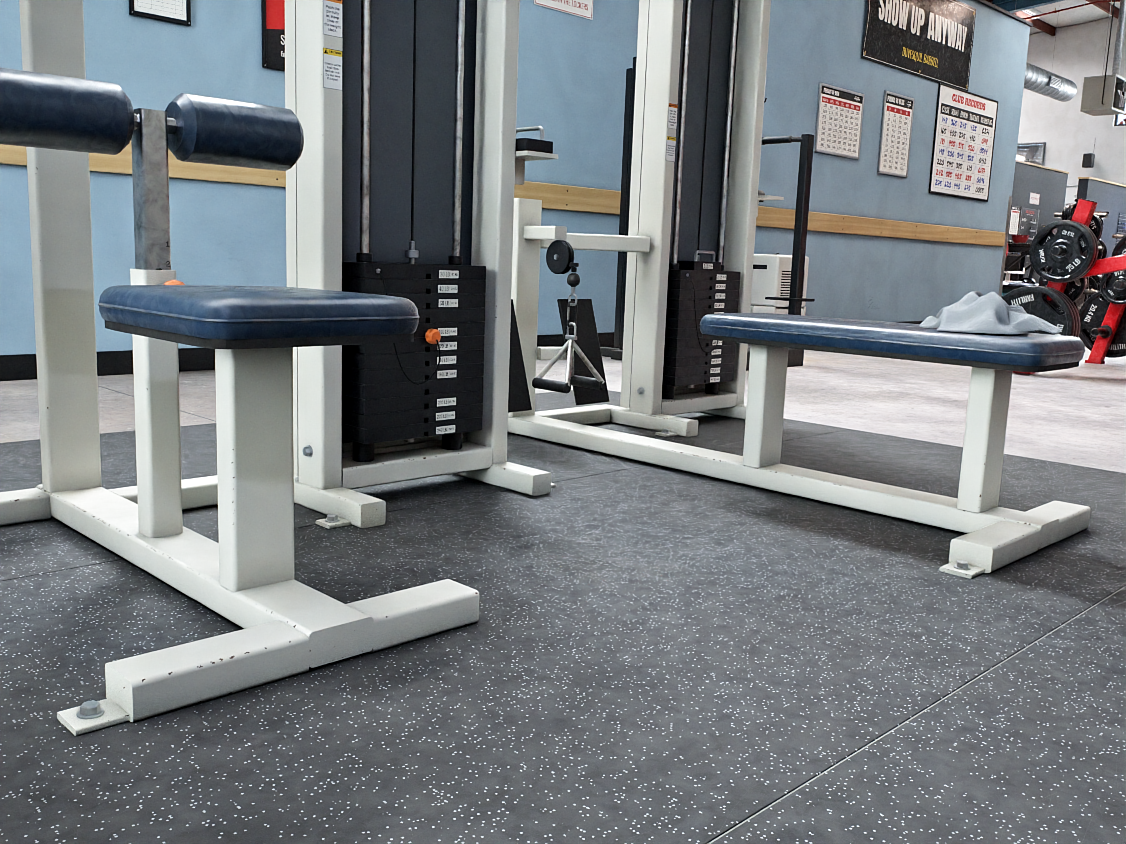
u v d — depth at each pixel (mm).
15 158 3816
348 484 2168
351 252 2233
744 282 3579
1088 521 2233
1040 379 5409
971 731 1230
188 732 1155
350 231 2224
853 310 8336
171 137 1678
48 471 1994
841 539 2078
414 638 1448
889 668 1415
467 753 1130
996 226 10045
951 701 1314
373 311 1357
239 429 1434
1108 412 4186
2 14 3735
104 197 4079
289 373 1477
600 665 1388
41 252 1923
